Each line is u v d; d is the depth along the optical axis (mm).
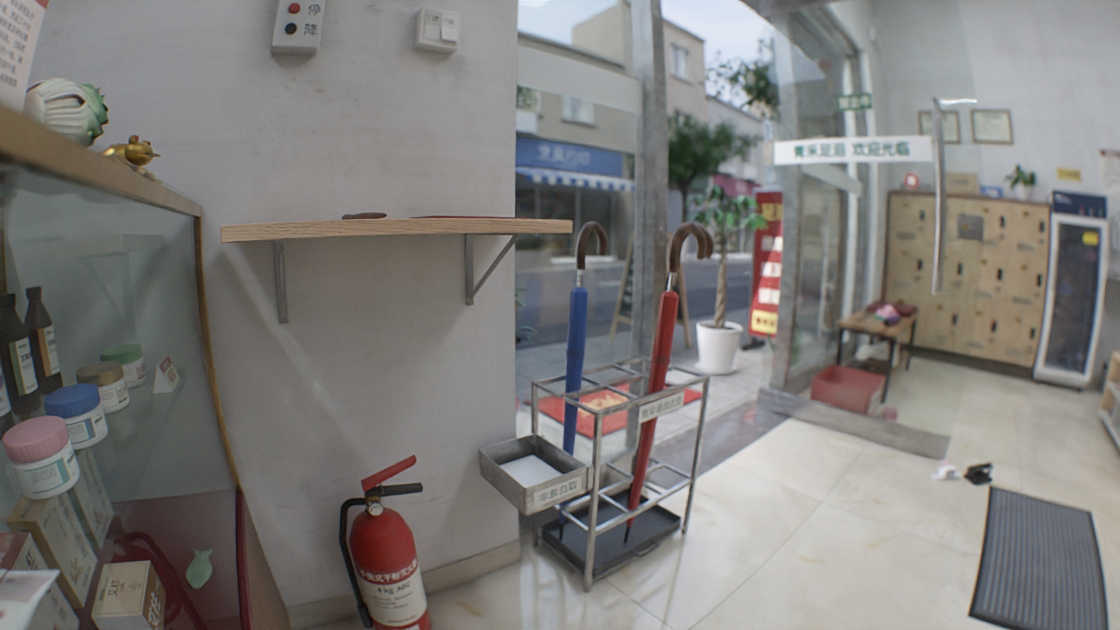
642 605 906
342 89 698
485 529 1016
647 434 1058
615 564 1014
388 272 808
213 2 513
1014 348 2056
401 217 807
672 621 842
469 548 995
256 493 687
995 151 2227
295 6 579
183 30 495
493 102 881
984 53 2070
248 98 600
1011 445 1265
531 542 1173
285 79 632
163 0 452
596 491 913
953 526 922
